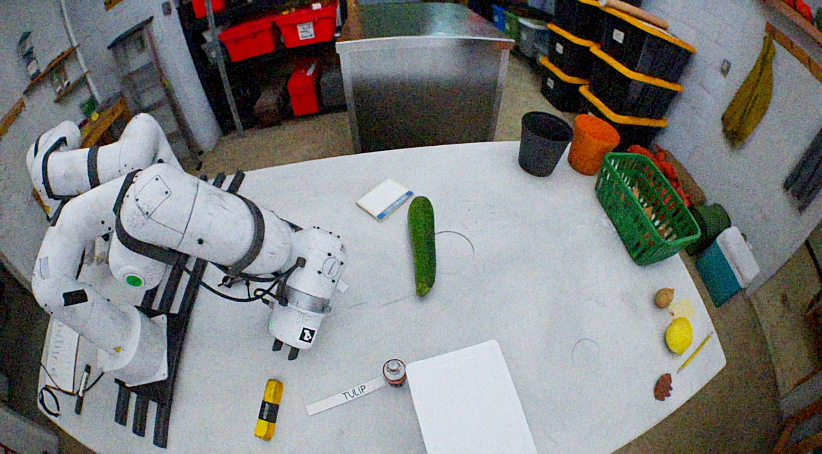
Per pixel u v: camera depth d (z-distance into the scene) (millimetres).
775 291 1026
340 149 1970
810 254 1113
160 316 408
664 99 1589
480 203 622
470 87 895
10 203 495
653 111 1685
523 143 645
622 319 438
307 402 373
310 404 369
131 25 1062
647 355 386
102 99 1336
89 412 258
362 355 424
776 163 774
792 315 825
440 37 750
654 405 325
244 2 1656
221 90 2142
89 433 225
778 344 757
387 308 476
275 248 303
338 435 344
